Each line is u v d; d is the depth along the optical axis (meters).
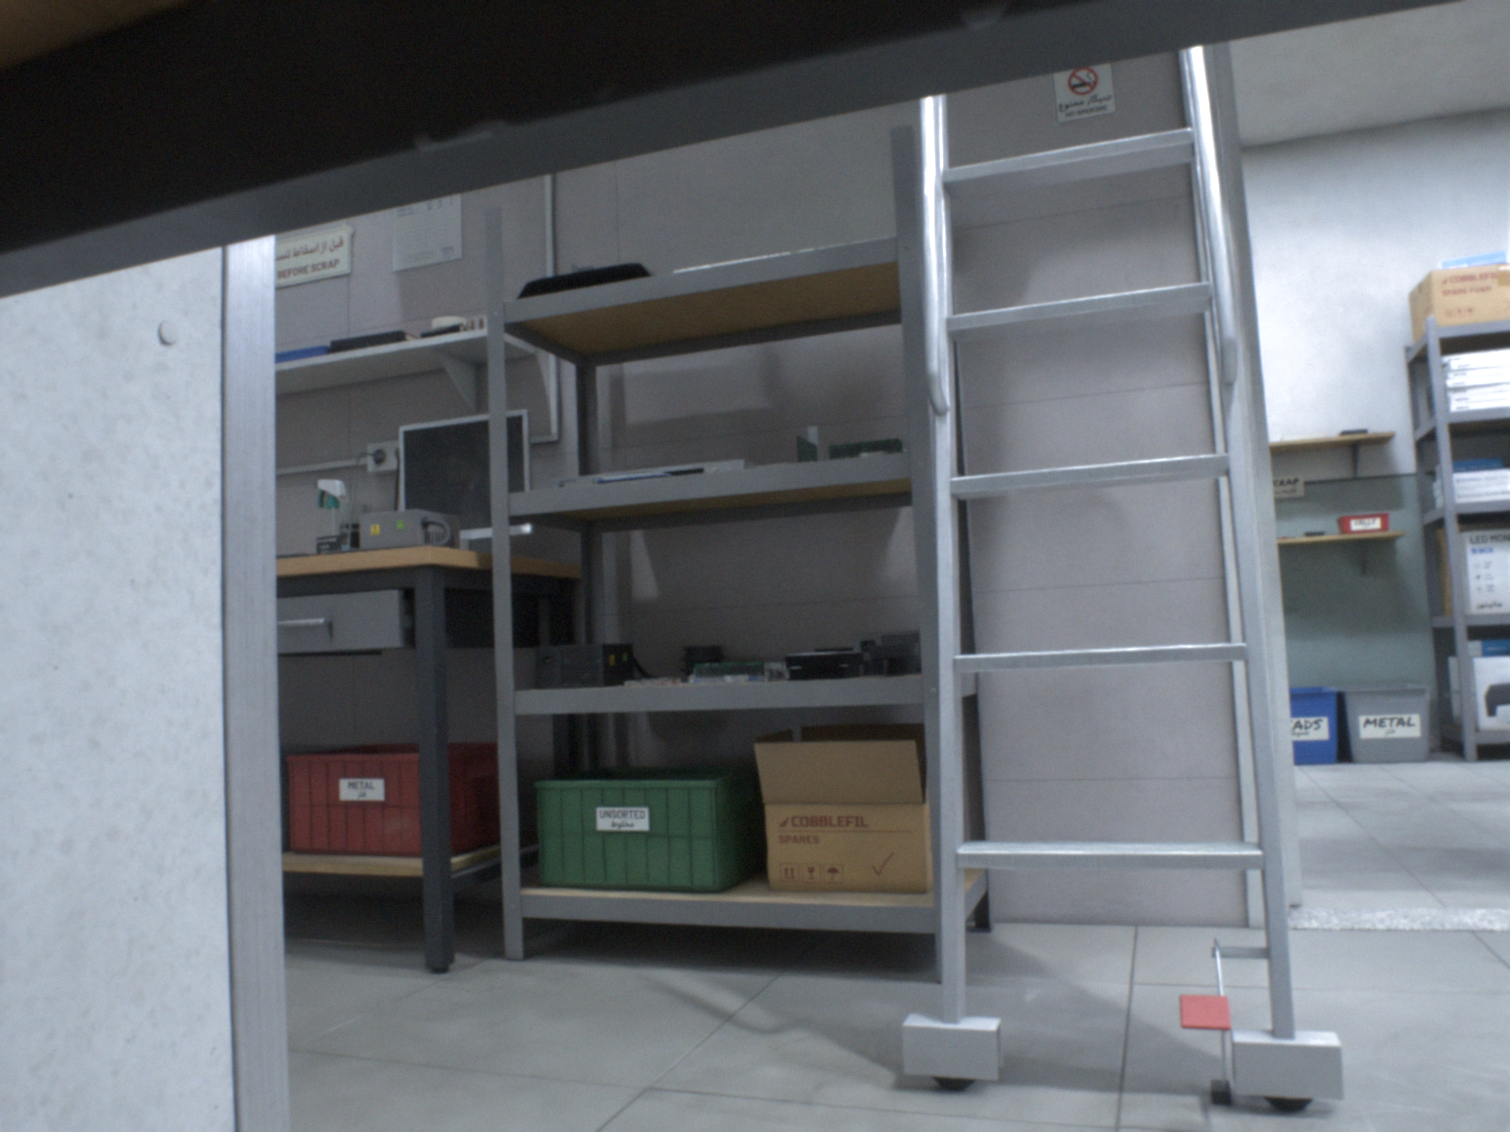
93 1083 0.530
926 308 1.687
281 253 3.108
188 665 0.607
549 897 2.206
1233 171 2.448
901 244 2.043
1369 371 5.229
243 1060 0.618
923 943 2.223
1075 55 0.192
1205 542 2.269
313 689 2.984
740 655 2.588
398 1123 1.426
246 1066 0.620
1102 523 2.339
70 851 0.531
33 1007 0.505
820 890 2.125
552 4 0.207
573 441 2.765
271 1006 0.641
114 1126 0.539
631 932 2.424
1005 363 2.426
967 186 1.834
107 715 0.557
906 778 2.064
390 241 2.988
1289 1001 1.342
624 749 2.671
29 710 0.516
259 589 0.658
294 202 0.238
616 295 2.235
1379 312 5.228
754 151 2.651
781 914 2.048
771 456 2.592
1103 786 2.307
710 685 2.120
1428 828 3.144
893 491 2.407
